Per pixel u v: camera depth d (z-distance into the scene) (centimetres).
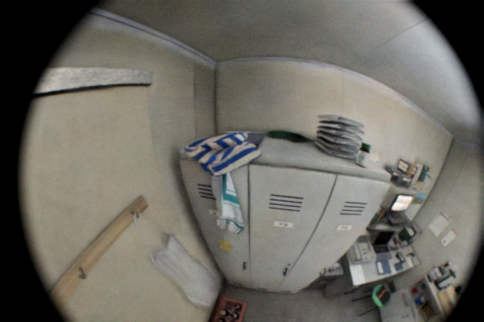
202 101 64.8
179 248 48.6
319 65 52.8
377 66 28.1
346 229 46.2
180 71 39.1
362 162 35.0
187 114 55.3
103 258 13.6
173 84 38.8
